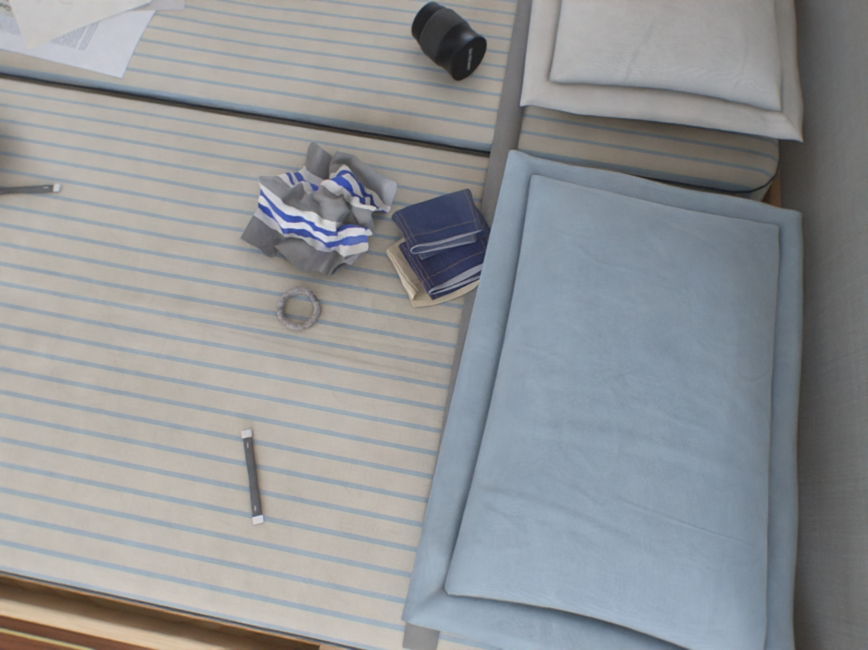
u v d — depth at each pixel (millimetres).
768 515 614
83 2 927
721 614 544
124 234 790
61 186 812
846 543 648
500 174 824
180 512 665
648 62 786
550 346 619
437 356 731
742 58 770
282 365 727
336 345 736
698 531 554
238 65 892
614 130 853
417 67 886
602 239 659
